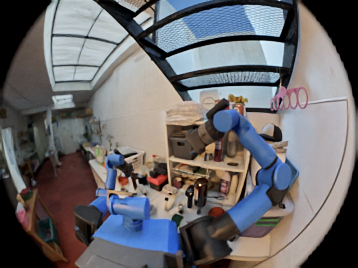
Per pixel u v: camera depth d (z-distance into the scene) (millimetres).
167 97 1032
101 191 424
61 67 956
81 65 1317
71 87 1765
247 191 386
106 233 151
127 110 1461
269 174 202
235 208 213
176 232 218
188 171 773
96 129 2862
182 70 779
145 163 1407
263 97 1187
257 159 250
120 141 1729
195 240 181
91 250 70
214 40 376
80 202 1228
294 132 310
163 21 255
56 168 2131
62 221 543
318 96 98
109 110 2010
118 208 194
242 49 1156
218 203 632
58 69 937
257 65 316
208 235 176
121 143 1719
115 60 1322
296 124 288
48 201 682
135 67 1243
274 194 159
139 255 109
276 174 173
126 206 200
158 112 1121
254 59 1100
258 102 1252
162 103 1079
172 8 551
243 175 517
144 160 1407
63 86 1520
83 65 1361
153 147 1254
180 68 750
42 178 1183
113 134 2022
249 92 1303
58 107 2274
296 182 219
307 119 190
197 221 229
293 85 267
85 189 1688
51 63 593
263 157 230
